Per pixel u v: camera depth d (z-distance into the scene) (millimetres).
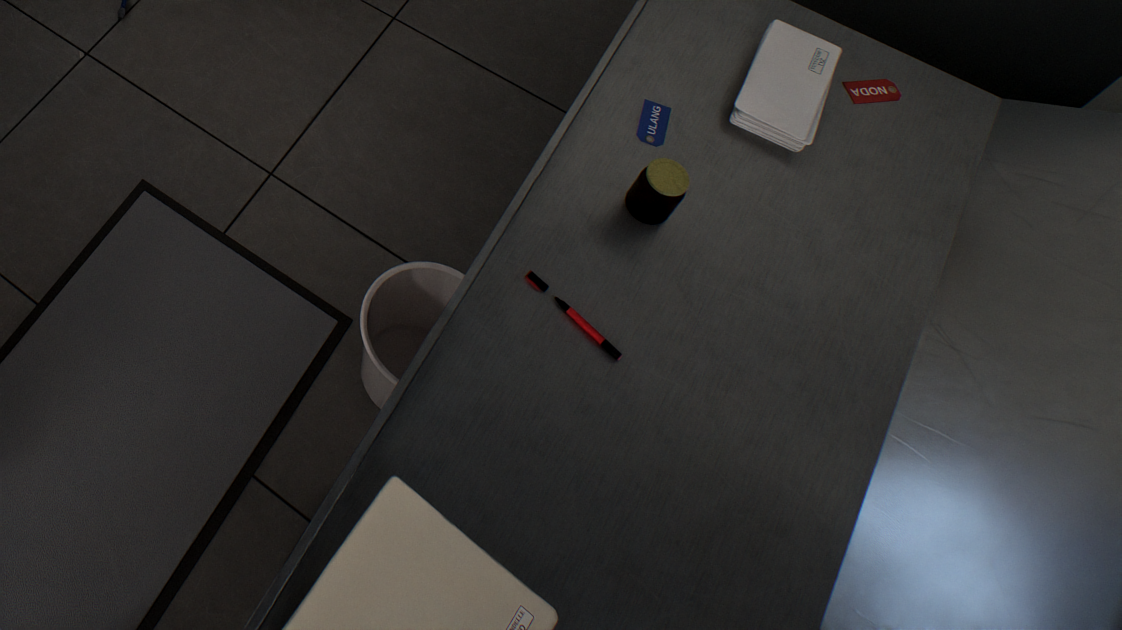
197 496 2128
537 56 2779
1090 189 1745
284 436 2204
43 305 2390
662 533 1516
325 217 2510
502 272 1765
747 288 1737
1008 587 1385
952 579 1417
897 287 1731
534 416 1620
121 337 2334
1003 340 1622
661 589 1473
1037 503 1442
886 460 1563
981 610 1379
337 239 2474
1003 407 1551
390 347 2308
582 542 1511
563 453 1586
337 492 1529
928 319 1695
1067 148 1817
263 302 2375
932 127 1913
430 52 2796
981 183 1835
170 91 2741
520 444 1596
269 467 2168
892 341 1677
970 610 1383
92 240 2485
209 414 2227
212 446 2187
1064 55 2397
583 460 1579
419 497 1533
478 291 1746
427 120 2667
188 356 2304
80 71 2788
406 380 1625
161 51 2821
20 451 2191
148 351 2313
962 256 1750
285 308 2365
